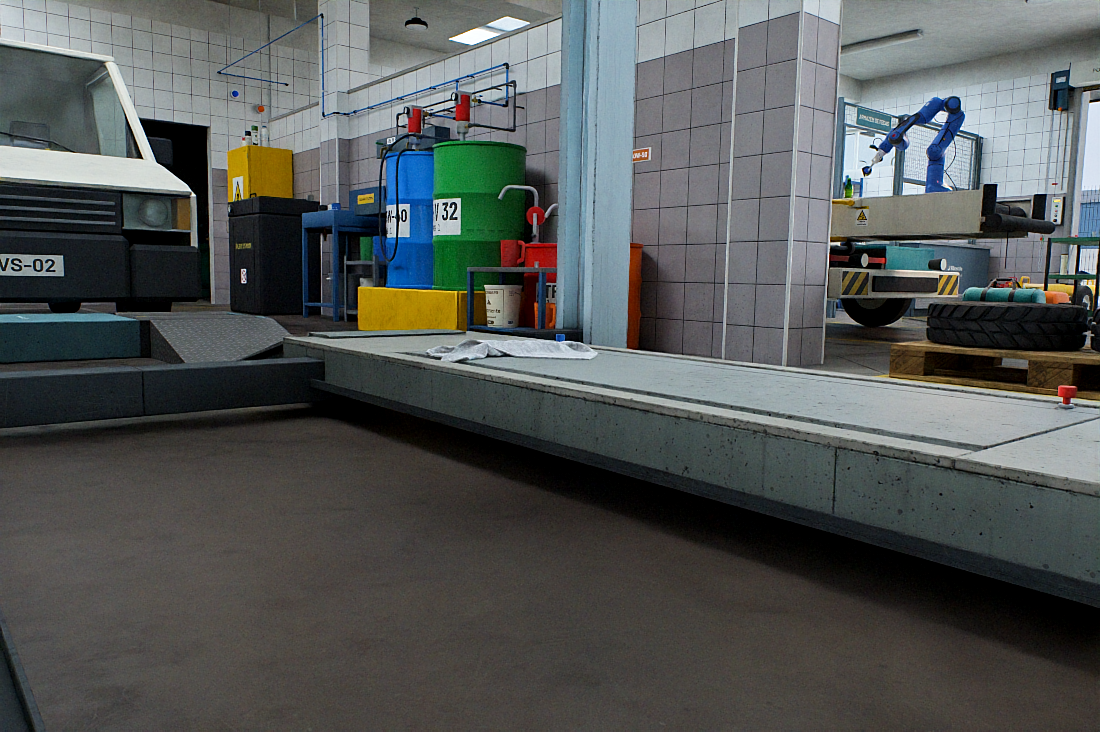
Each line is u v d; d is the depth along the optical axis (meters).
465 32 10.317
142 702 0.739
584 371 1.757
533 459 1.754
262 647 0.852
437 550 1.162
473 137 5.775
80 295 4.041
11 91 5.725
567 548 1.182
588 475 1.621
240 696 0.753
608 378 1.642
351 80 7.232
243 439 1.904
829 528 1.034
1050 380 2.955
